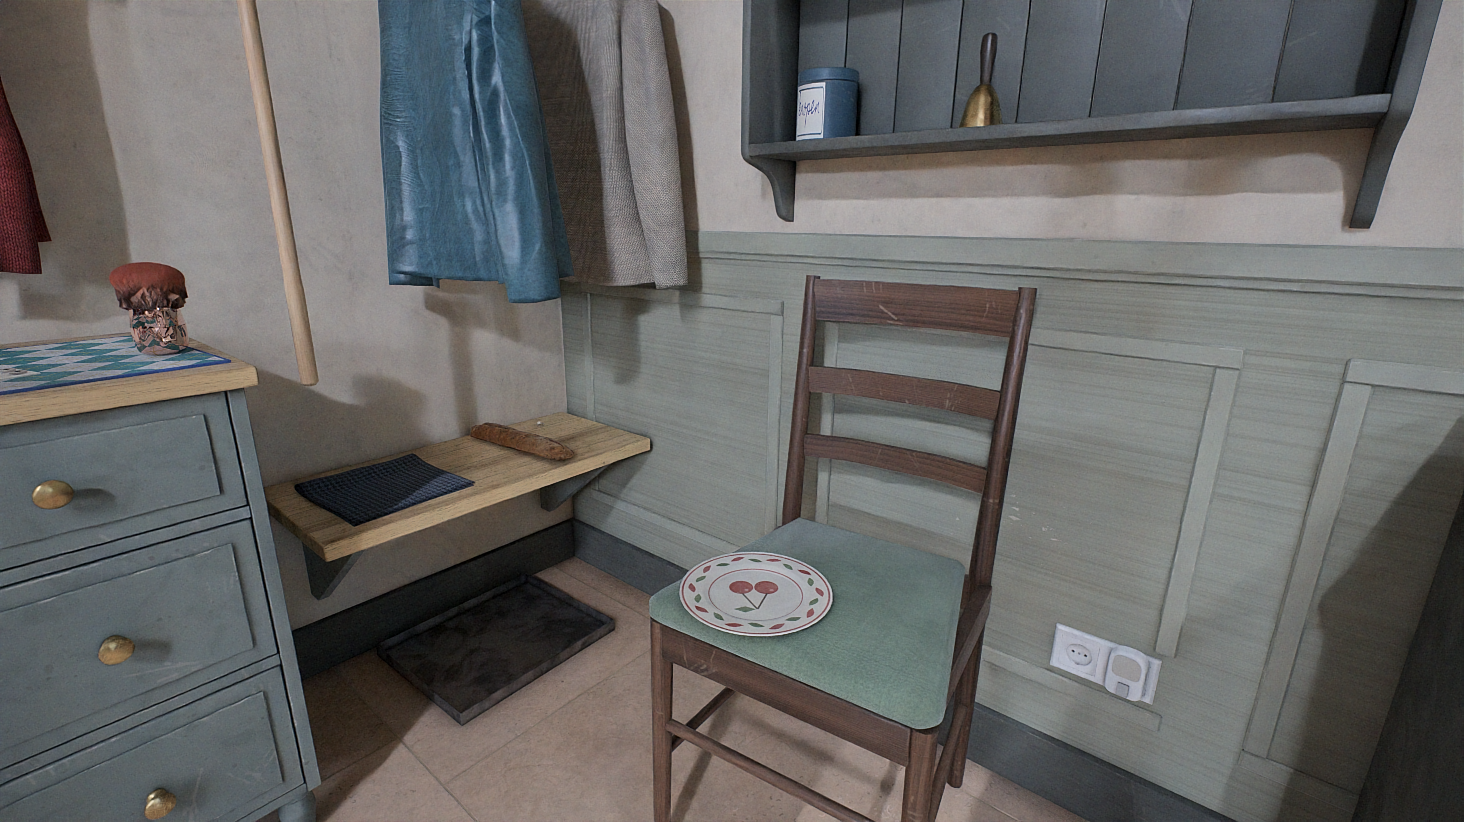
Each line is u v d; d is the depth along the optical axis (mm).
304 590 1450
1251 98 822
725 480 1557
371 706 1391
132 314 902
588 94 1354
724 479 1559
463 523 1722
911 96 1090
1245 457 907
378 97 1384
